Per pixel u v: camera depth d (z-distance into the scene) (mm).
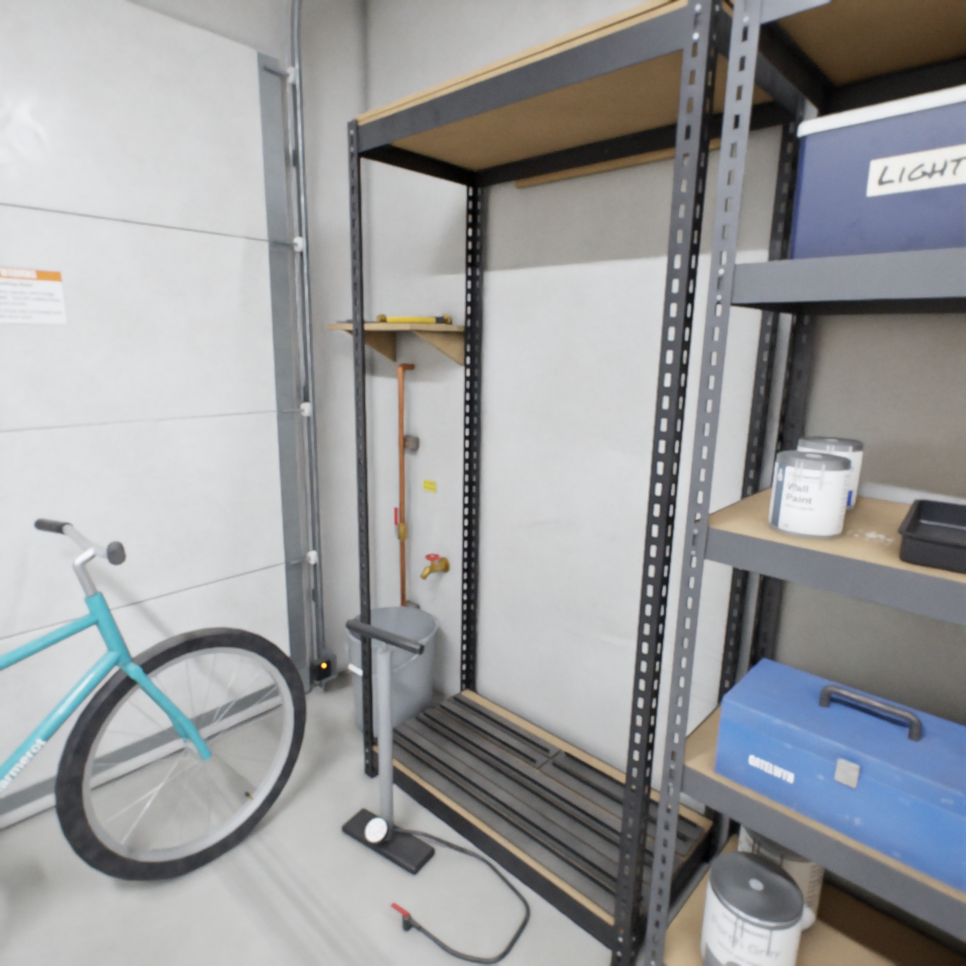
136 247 1670
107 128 1579
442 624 2295
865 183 879
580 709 1900
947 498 1193
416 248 2094
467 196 1836
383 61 2070
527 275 1795
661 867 1200
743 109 902
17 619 1613
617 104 1296
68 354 1599
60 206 1533
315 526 2182
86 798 1362
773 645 1464
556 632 1920
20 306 1509
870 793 943
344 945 1368
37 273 1522
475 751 1860
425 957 1345
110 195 1607
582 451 1754
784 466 996
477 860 1598
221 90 1764
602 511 1738
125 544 1776
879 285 823
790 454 1015
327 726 2140
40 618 1651
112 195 1610
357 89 2127
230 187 1824
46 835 1654
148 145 1652
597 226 1618
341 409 2291
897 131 846
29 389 1551
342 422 2304
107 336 1656
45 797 1729
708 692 1598
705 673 1595
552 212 1705
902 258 802
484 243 1887
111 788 1829
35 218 1501
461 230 1943
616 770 1798
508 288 1850
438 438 2159
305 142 2021
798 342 1310
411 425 2248
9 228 1469
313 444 2118
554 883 1417
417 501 2288
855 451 1135
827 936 1301
